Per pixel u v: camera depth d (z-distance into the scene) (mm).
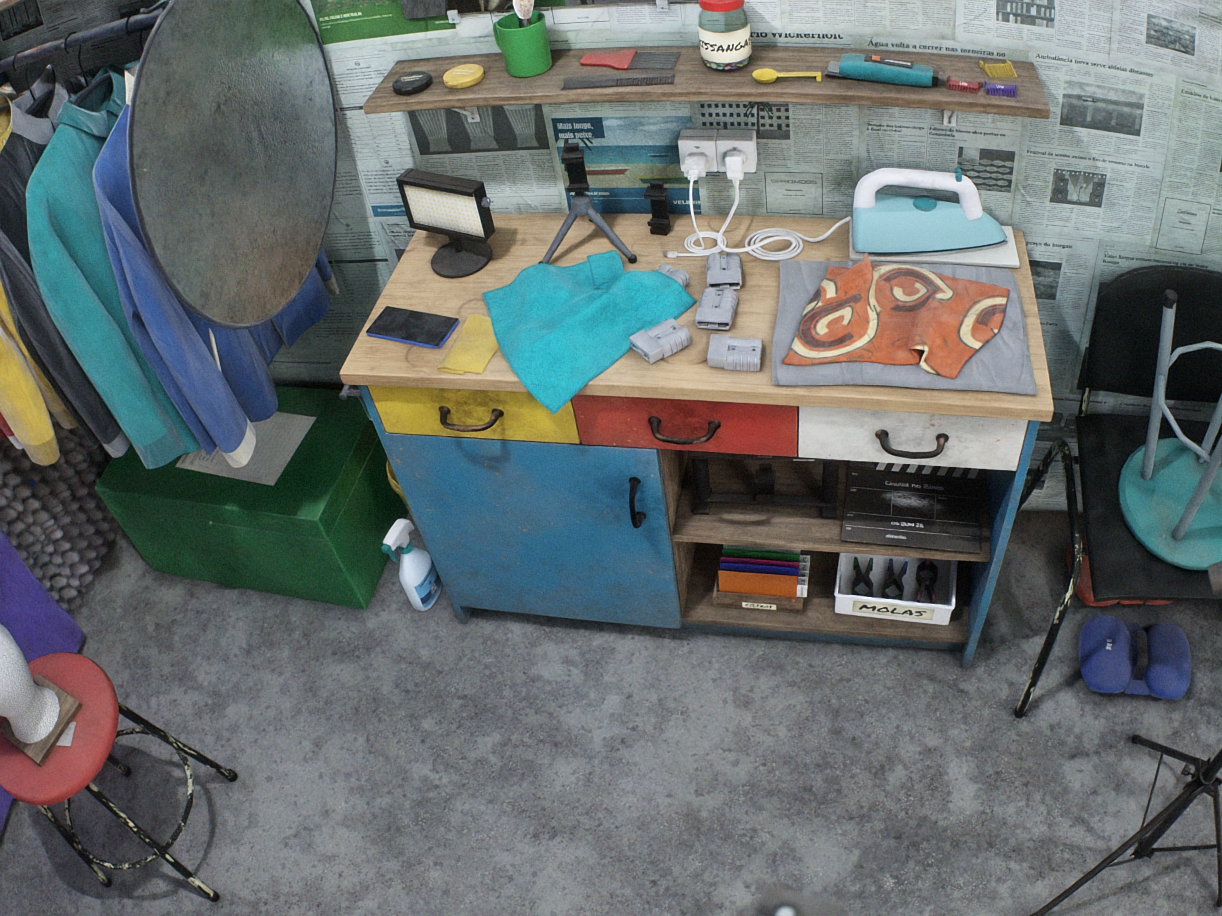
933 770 1864
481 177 1867
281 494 2140
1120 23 1327
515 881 1835
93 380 1609
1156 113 1432
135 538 2378
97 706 1606
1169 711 1834
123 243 1376
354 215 1996
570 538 1924
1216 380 1711
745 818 1863
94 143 1495
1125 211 1598
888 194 1666
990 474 1828
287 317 1948
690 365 1562
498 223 1900
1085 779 1781
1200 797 1681
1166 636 1895
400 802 1979
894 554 1799
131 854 1938
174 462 2260
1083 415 1847
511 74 1569
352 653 2245
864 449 1579
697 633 2164
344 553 2199
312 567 2234
